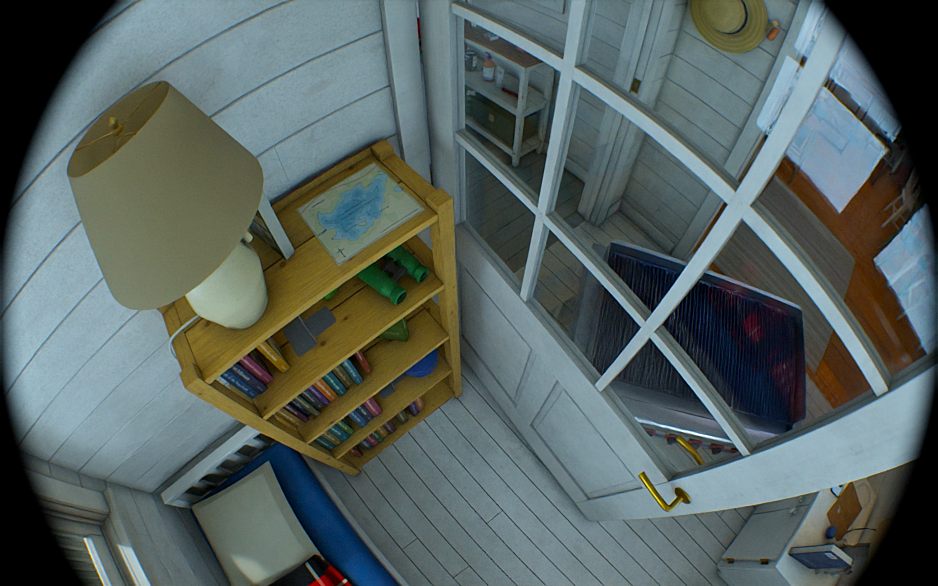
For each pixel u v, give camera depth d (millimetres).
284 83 633
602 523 1660
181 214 388
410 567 1579
